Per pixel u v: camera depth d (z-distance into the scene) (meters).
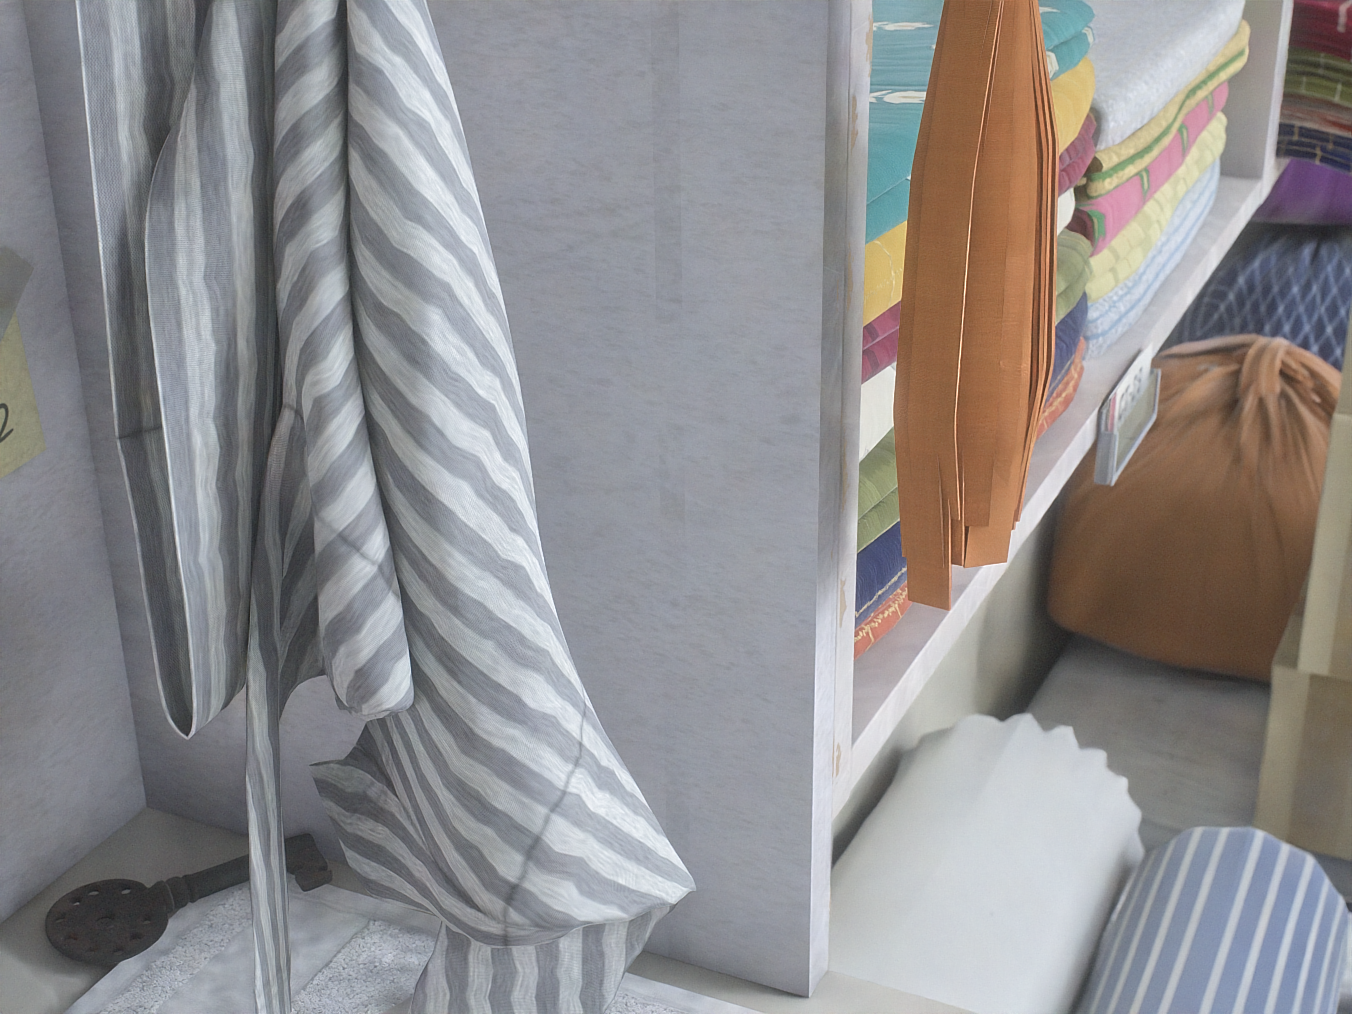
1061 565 2.241
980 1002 1.466
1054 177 0.576
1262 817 1.944
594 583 0.662
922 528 0.590
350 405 0.494
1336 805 1.905
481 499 0.502
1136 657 2.289
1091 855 1.671
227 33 0.472
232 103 0.476
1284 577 2.120
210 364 0.494
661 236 0.598
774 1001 0.694
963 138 0.537
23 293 0.694
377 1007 0.688
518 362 0.640
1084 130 0.908
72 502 0.736
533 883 0.526
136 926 0.723
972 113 0.535
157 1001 0.693
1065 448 0.927
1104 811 1.716
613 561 0.655
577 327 0.624
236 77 0.475
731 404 0.611
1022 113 0.539
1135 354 1.037
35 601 0.727
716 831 0.683
